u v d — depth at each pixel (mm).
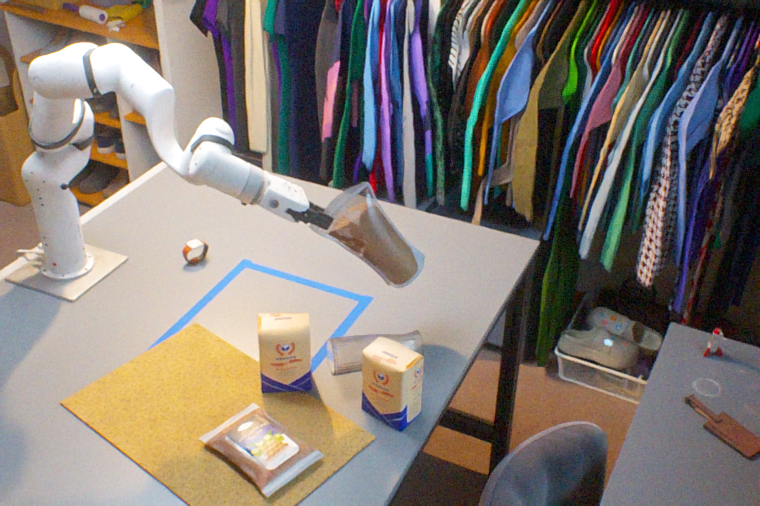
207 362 2023
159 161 4163
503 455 2832
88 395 1933
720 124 2530
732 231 2739
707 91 2533
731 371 2280
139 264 2342
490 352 3473
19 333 2107
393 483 1748
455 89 2845
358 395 1948
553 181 2971
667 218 2804
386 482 1750
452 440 3087
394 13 2854
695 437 2089
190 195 2636
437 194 3041
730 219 2585
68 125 2073
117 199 2615
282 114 3257
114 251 2389
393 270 2017
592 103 2693
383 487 1740
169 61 3472
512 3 2772
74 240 2238
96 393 1938
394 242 1996
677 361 2306
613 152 2708
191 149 1858
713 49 2529
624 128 2674
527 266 2392
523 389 3305
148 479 1750
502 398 2727
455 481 2939
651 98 2603
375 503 1708
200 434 1842
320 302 2220
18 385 1964
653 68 2577
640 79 2604
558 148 2903
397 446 1827
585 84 2704
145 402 1916
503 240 2467
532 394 3284
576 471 2069
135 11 3785
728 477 1994
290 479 1731
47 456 1798
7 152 4141
